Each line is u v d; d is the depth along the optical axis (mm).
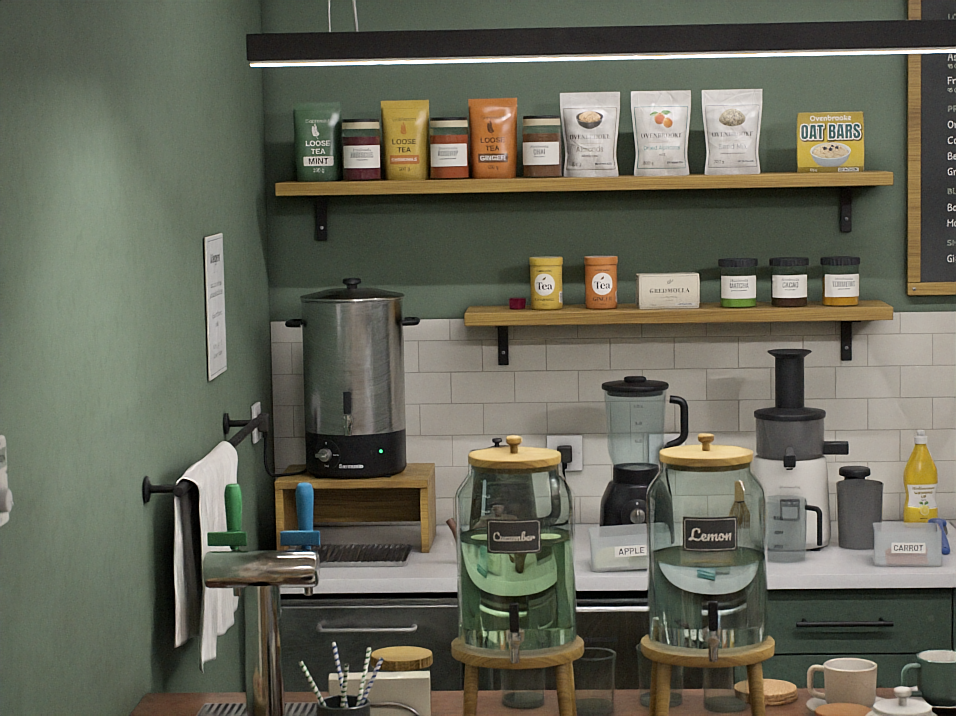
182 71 3974
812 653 4511
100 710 3226
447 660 4492
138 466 3528
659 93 4840
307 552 3179
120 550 3382
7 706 2705
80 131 3148
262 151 4976
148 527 3603
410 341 5044
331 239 5035
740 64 4951
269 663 3182
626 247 5007
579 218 5005
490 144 4841
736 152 4824
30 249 2851
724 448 3148
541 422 5050
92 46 3234
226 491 3270
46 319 2931
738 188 4981
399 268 5035
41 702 2875
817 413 4677
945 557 4591
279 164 5022
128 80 3492
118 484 3374
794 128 4961
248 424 4305
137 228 3547
